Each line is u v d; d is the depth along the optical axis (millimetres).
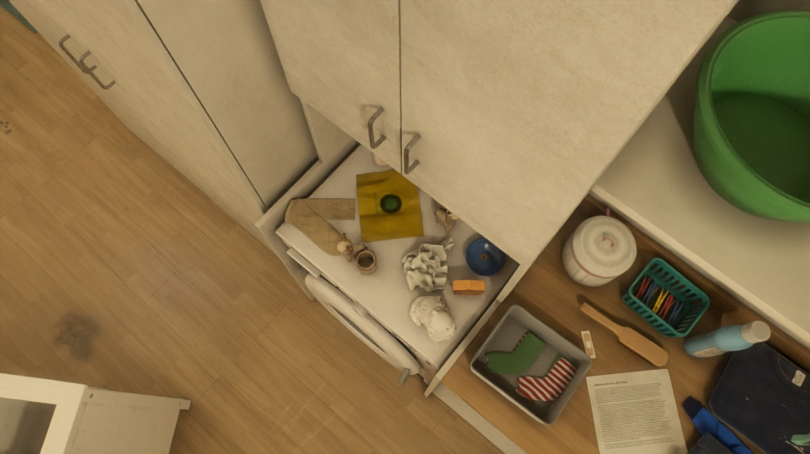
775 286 663
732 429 1305
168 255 2347
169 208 2423
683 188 707
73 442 1420
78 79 2651
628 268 1314
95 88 2065
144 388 2153
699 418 1301
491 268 1464
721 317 1400
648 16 439
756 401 1275
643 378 1343
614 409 1316
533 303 1405
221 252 2356
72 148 2519
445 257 1462
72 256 2337
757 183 583
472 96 709
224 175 1443
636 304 1352
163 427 1945
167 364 2187
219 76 999
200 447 2082
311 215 1509
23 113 2579
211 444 2086
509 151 753
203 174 1791
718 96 743
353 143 1593
